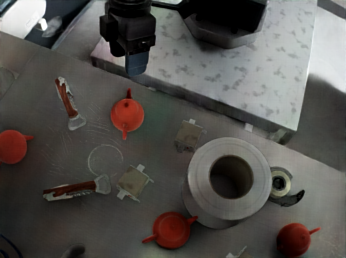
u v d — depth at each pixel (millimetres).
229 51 871
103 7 2076
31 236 617
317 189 697
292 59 877
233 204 567
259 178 590
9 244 605
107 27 511
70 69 789
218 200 568
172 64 840
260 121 812
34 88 761
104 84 776
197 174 587
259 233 651
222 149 610
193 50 864
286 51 887
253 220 662
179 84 816
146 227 644
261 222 661
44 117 731
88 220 642
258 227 656
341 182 707
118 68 849
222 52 868
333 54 2045
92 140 715
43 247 610
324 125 1805
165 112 755
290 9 966
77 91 764
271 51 883
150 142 722
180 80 821
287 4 975
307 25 942
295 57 881
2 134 622
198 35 866
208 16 853
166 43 868
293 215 670
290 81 844
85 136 718
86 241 624
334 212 676
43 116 732
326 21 2182
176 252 627
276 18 941
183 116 753
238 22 825
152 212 658
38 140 706
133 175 657
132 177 655
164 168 699
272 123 795
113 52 607
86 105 750
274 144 738
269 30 917
